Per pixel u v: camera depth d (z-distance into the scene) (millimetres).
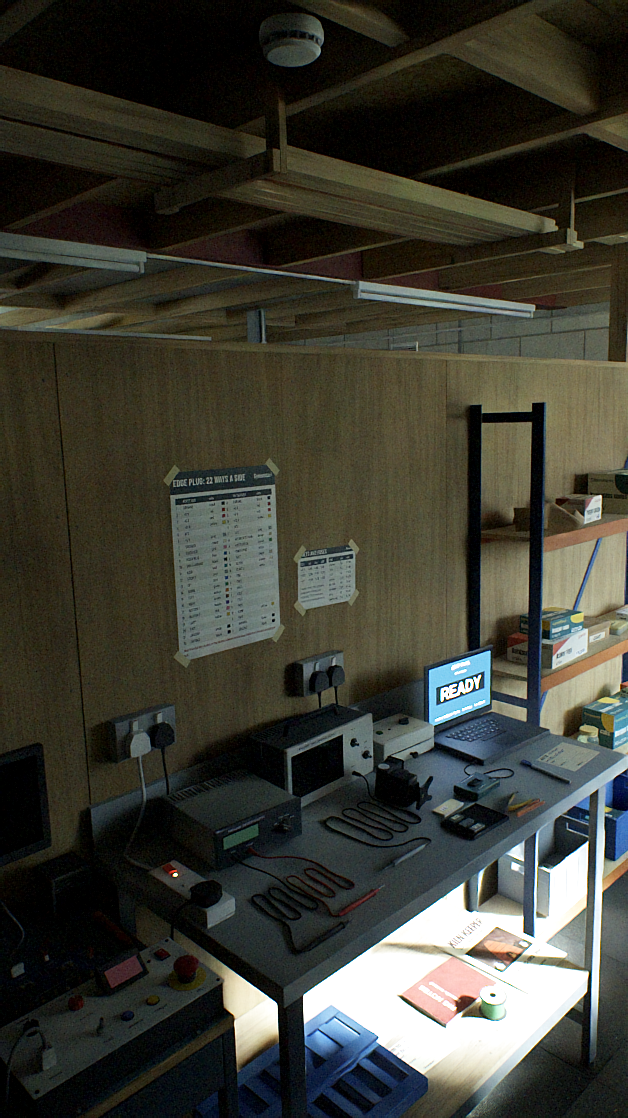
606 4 1570
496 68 1547
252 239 3376
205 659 1862
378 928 1431
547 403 2779
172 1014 1209
